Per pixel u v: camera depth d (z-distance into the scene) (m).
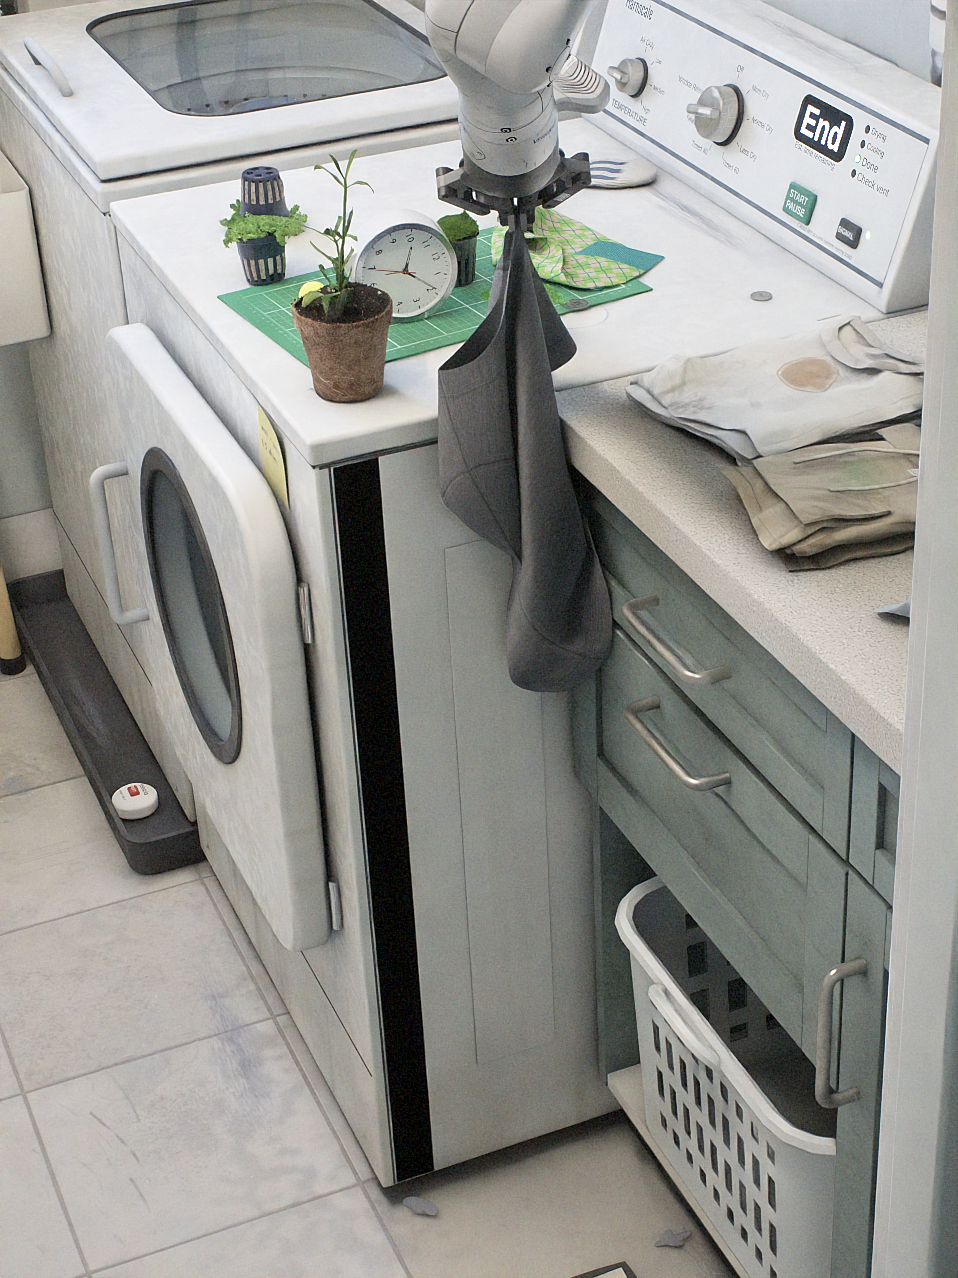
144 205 2.477
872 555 1.725
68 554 3.414
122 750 3.197
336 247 2.138
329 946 2.363
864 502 1.736
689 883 1.999
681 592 1.862
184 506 2.261
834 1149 1.918
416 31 2.902
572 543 1.993
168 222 2.428
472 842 2.224
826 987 1.697
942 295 0.791
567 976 2.362
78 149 2.609
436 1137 2.396
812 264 2.233
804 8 2.646
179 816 3.051
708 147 2.408
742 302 2.168
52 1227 2.414
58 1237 2.401
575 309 2.162
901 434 1.835
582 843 2.284
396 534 2.024
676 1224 2.377
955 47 0.747
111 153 2.542
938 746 0.819
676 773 1.867
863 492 1.753
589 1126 2.510
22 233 2.968
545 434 1.934
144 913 2.879
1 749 3.223
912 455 1.805
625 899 2.222
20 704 3.325
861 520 1.723
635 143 2.548
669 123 2.482
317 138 2.616
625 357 2.069
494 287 1.936
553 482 1.950
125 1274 2.352
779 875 1.830
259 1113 2.552
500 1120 2.422
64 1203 2.446
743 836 1.880
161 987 2.751
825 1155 1.922
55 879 2.950
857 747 1.631
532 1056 2.396
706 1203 2.209
